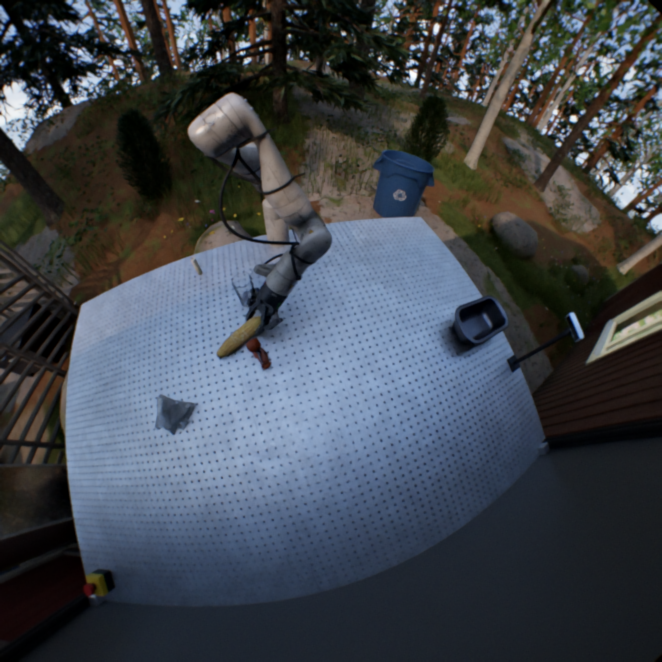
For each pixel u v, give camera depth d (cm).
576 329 38.7
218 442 53.5
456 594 20.0
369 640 15.8
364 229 94.8
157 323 67.8
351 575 37.7
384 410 60.8
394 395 62.9
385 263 85.8
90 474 39.7
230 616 24.7
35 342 101.6
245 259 82.4
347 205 254.4
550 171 367.9
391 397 62.6
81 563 42.8
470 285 85.5
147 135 136.5
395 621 18.9
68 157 167.1
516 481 48.6
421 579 29.2
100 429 48.0
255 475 50.6
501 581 17.3
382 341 70.4
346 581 36.6
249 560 38.2
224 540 40.3
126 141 131.9
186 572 32.4
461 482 50.8
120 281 186.4
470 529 40.1
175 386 59.0
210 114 19.6
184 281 76.5
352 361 66.8
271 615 25.9
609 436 27.3
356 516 46.9
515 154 464.7
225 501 46.1
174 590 28.1
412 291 80.5
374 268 84.0
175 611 23.1
